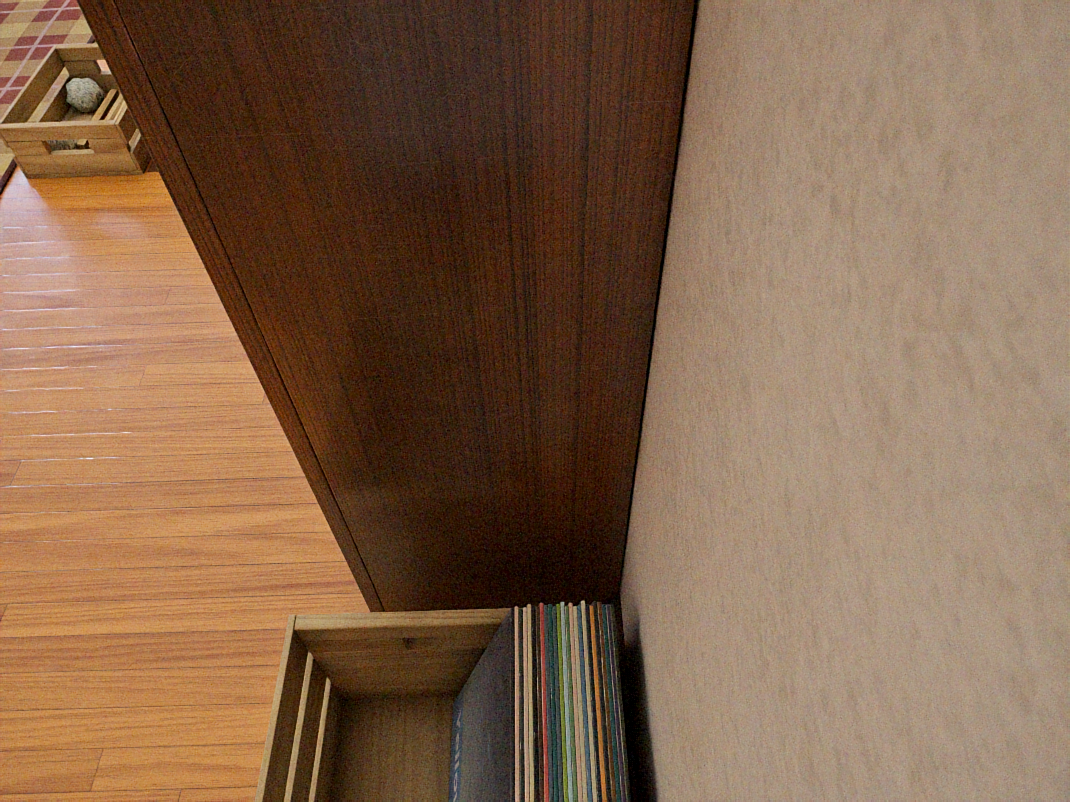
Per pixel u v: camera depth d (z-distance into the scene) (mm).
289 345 613
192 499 1236
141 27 415
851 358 226
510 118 462
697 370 450
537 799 673
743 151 335
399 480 770
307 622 842
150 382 1390
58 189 1752
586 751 694
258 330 599
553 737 703
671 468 554
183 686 1053
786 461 290
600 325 603
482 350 622
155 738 1012
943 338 174
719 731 423
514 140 474
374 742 992
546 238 534
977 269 159
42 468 1281
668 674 601
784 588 297
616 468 762
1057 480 137
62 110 1912
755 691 345
